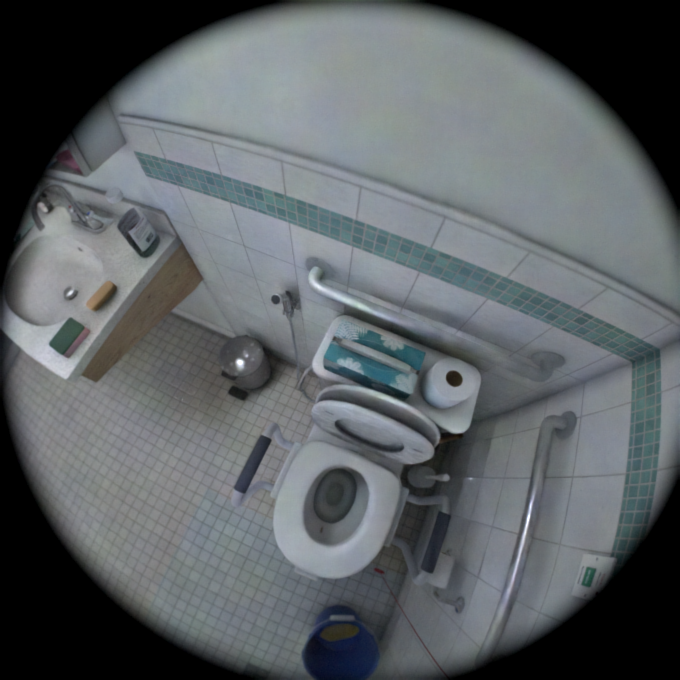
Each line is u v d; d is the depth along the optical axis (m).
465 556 0.914
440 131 0.388
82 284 0.947
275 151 0.505
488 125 0.356
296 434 1.500
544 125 0.327
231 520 1.313
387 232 0.577
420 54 0.313
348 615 1.015
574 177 0.363
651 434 0.477
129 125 0.555
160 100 0.489
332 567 0.876
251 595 1.198
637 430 0.515
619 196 0.353
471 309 0.676
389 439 0.950
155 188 0.726
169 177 0.668
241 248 0.828
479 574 0.797
